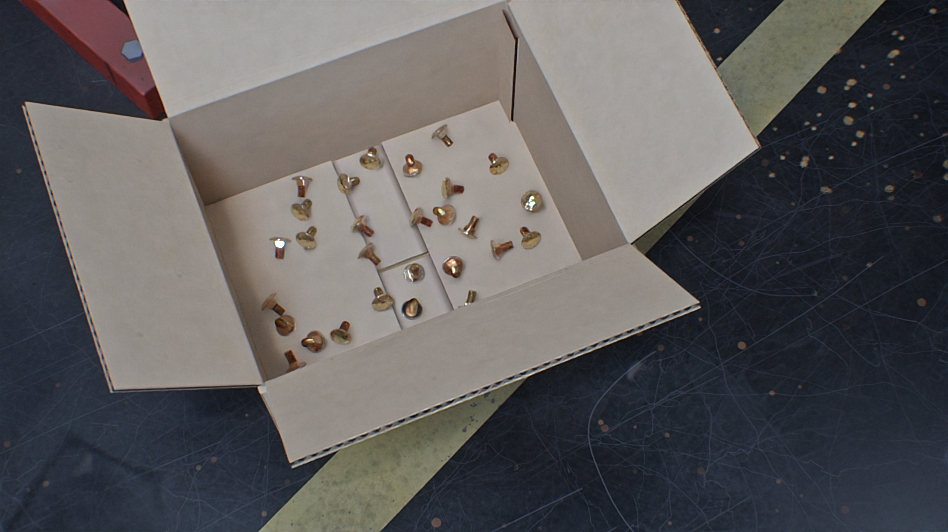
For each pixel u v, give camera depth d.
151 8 1.031
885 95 1.267
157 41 1.041
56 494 1.118
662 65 1.004
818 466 1.124
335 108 1.153
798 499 1.113
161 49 1.044
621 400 1.149
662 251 1.204
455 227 1.203
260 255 1.193
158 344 0.928
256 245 1.197
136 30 1.034
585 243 1.154
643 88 1.016
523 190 1.217
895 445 1.131
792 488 1.117
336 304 1.174
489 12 1.112
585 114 1.053
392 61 1.121
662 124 1.003
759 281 1.192
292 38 1.068
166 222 1.002
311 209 1.211
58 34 1.293
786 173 1.235
